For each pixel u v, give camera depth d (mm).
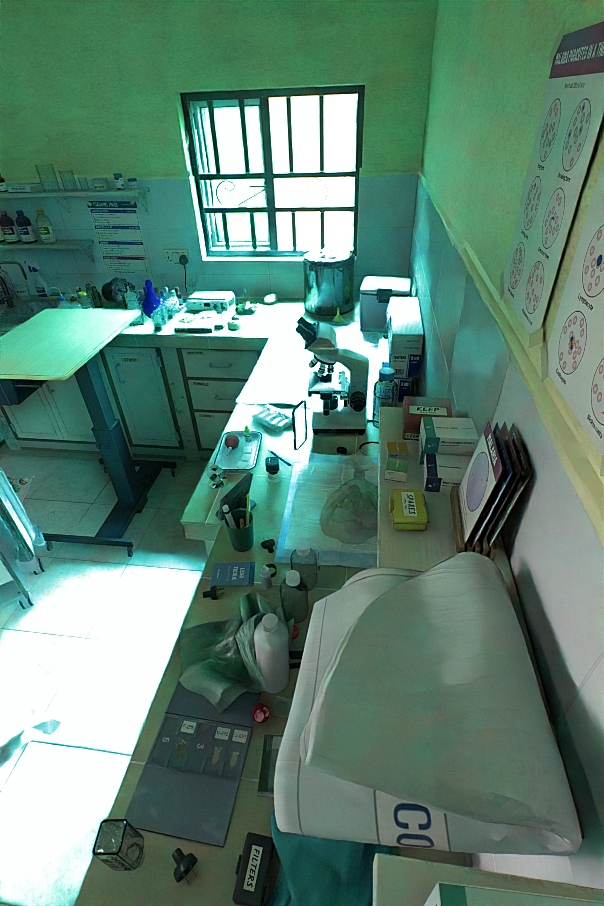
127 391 2695
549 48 587
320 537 1213
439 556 604
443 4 1742
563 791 345
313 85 2167
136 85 2257
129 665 1869
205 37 2114
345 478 1394
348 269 2413
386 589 548
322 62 2113
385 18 1996
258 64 2148
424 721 369
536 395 522
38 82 2304
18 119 2414
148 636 1970
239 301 2763
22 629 2016
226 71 2179
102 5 2096
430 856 697
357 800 375
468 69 1141
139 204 2579
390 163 2313
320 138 2345
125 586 2183
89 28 2151
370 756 331
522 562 549
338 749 330
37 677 1841
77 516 2577
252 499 1350
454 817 361
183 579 2206
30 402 2844
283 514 1296
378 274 2635
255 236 2674
